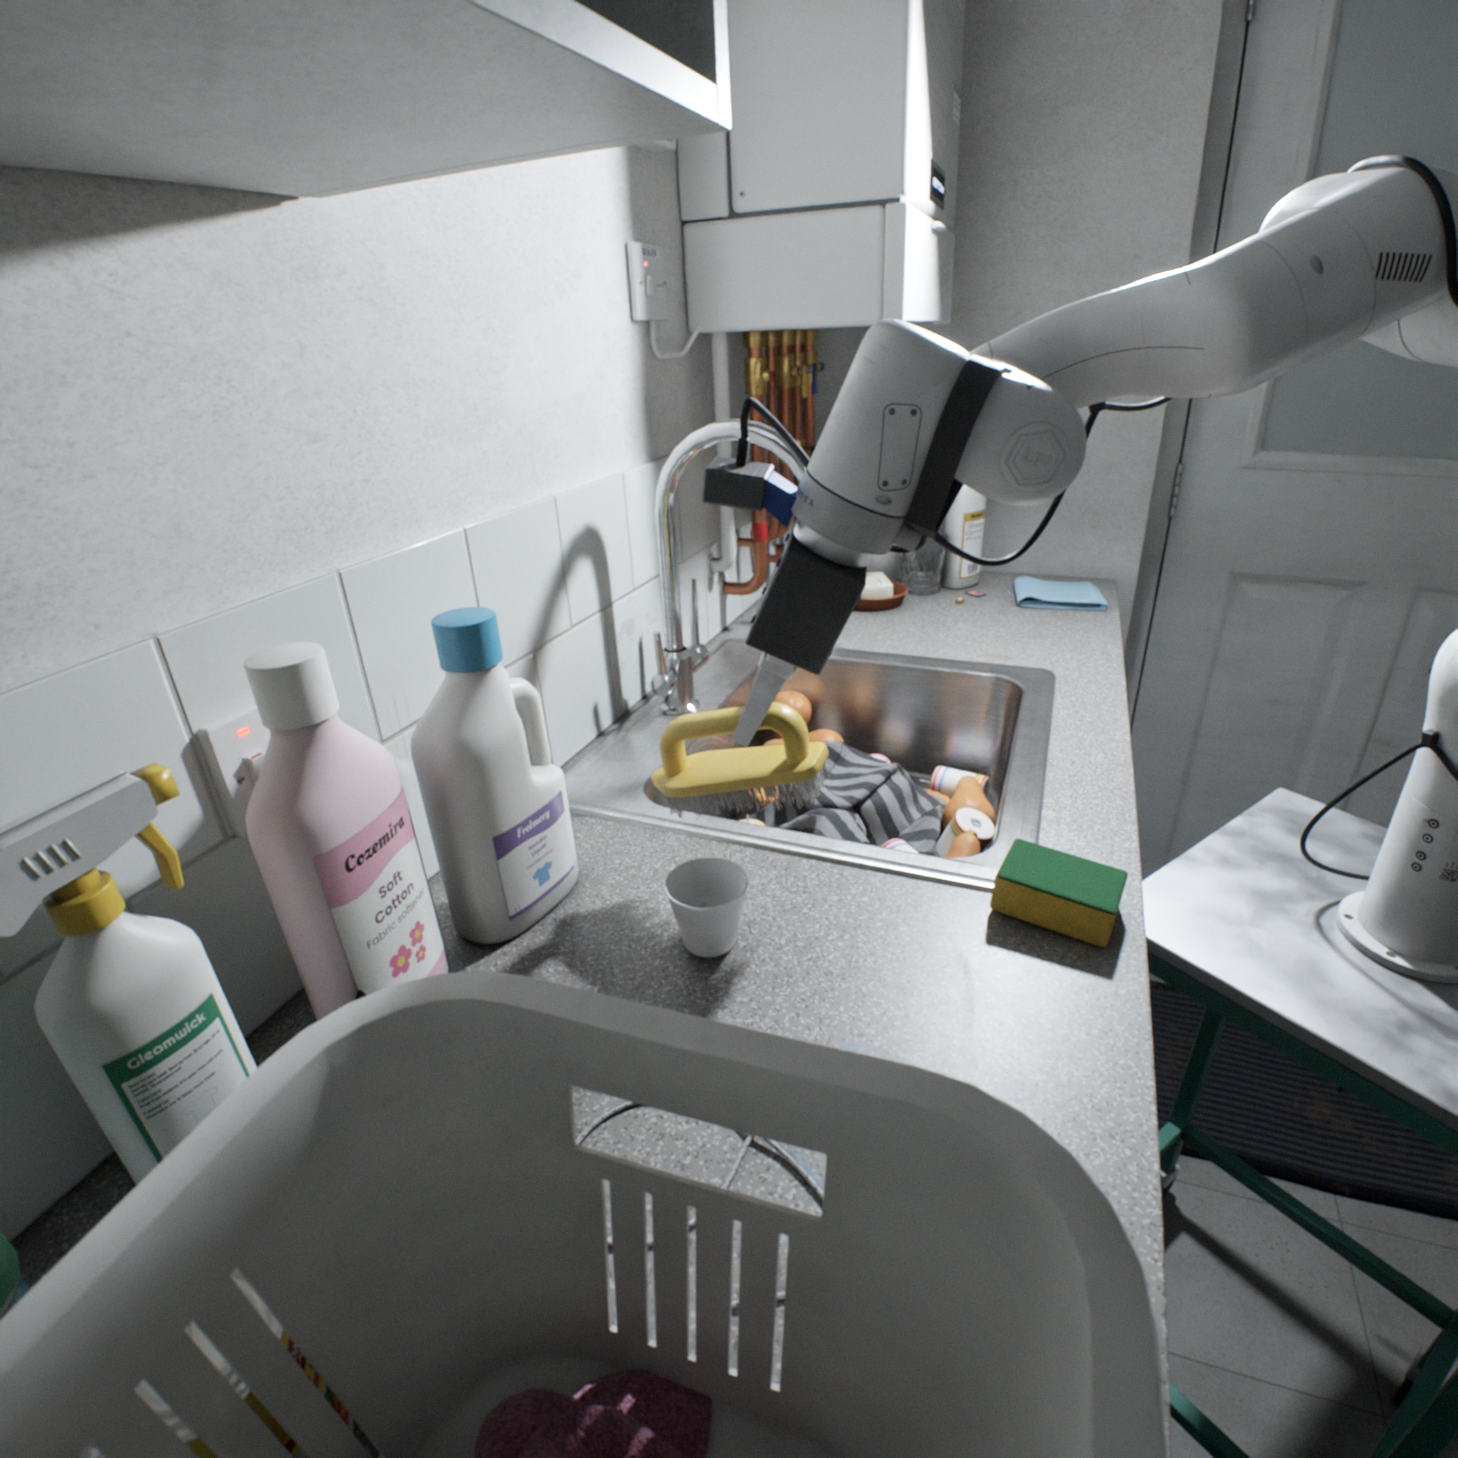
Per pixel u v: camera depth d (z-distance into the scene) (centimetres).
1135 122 122.4
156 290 46.1
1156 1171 45.9
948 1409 28.5
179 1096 42.5
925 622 133.7
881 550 53.8
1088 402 57.5
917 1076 29.3
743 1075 30.3
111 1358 23.4
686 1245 33.9
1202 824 177.3
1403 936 70.4
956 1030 56.4
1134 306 51.1
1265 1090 151.2
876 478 50.1
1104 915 61.6
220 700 53.1
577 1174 34.9
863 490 50.6
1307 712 159.4
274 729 47.9
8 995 42.9
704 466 119.1
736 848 77.8
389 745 68.2
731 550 123.1
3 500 40.6
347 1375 31.4
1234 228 131.0
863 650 122.3
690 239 104.1
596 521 93.8
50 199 40.2
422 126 38.2
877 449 49.2
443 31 26.6
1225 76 122.6
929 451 49.1
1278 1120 145.2
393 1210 33.9
